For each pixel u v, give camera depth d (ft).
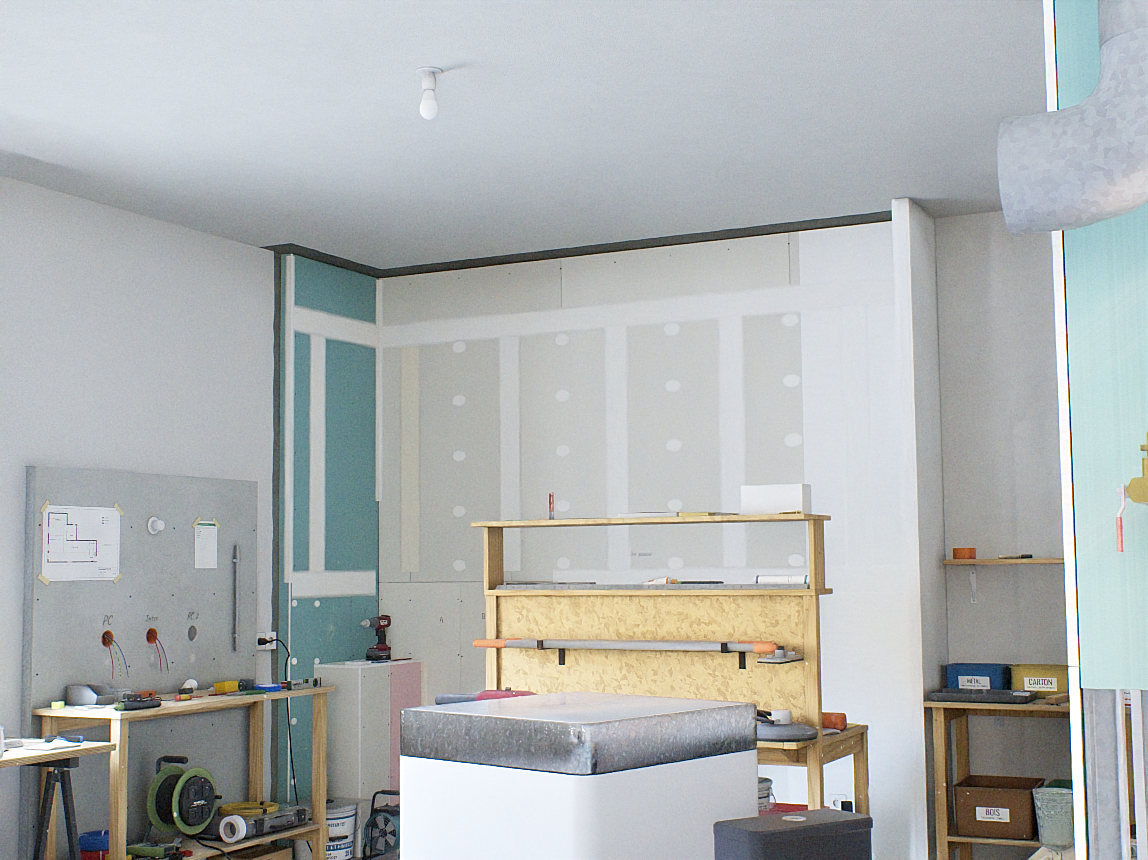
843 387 22.977
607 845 12.449
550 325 25.330
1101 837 6.579
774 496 18.018
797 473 23.208
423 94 15.707
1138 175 5.075
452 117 17.396
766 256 23.692
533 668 19.082
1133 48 5.057
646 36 14.796
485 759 13.091
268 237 23.597
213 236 23.387
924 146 18.814
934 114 17.473
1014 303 22.123
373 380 26.662
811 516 17.466
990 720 21.847
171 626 21.832
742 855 11.050
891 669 22.339
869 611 22.549
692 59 15.484
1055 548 21.615
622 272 24.801
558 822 12.487
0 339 19.596
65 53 15.111
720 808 13.580
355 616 25.849
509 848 12.840
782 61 15.574
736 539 23.574
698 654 18.099
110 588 20.806
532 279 25.552
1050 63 6.759
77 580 20.279
